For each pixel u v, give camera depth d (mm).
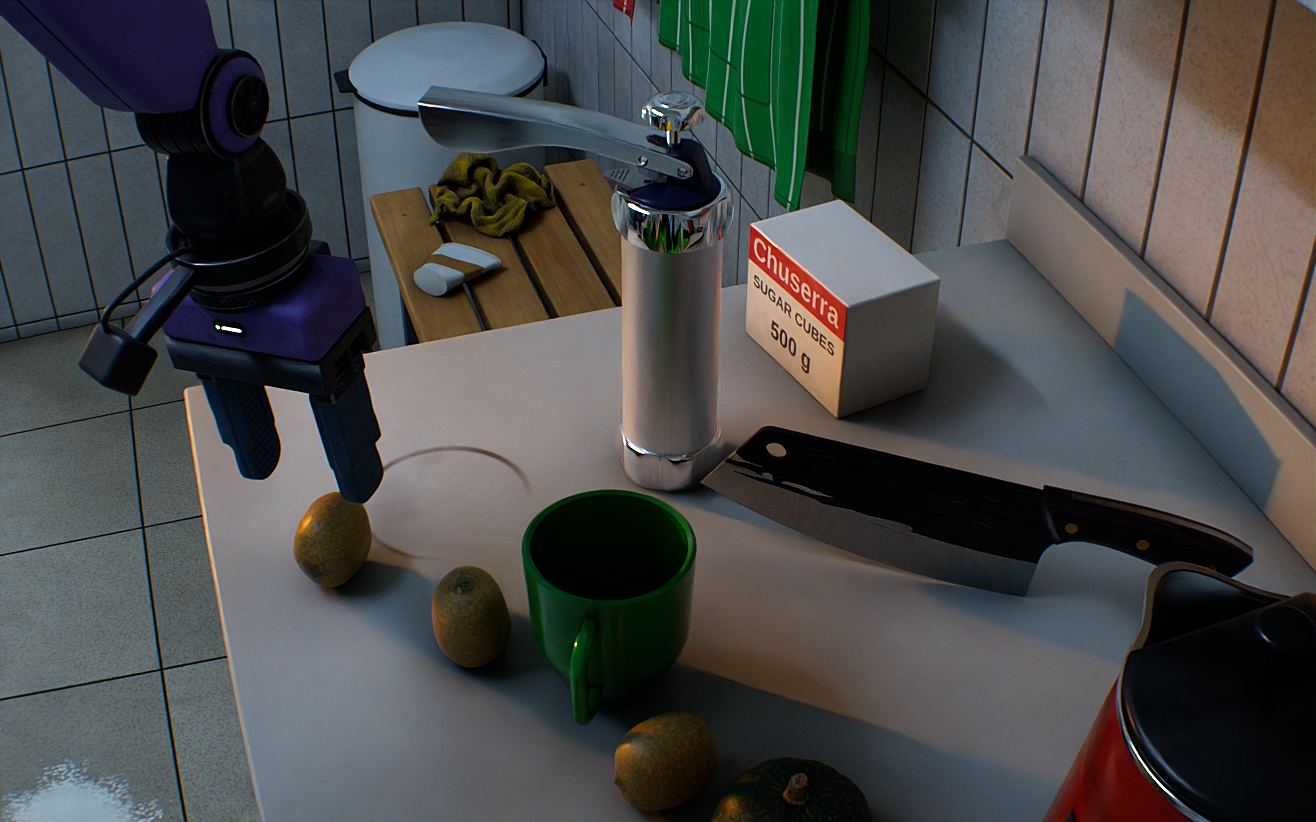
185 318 719
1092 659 792
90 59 571
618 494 758
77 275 2556
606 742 749
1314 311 822
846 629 812
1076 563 852
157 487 2272
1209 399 919
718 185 807
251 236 684
